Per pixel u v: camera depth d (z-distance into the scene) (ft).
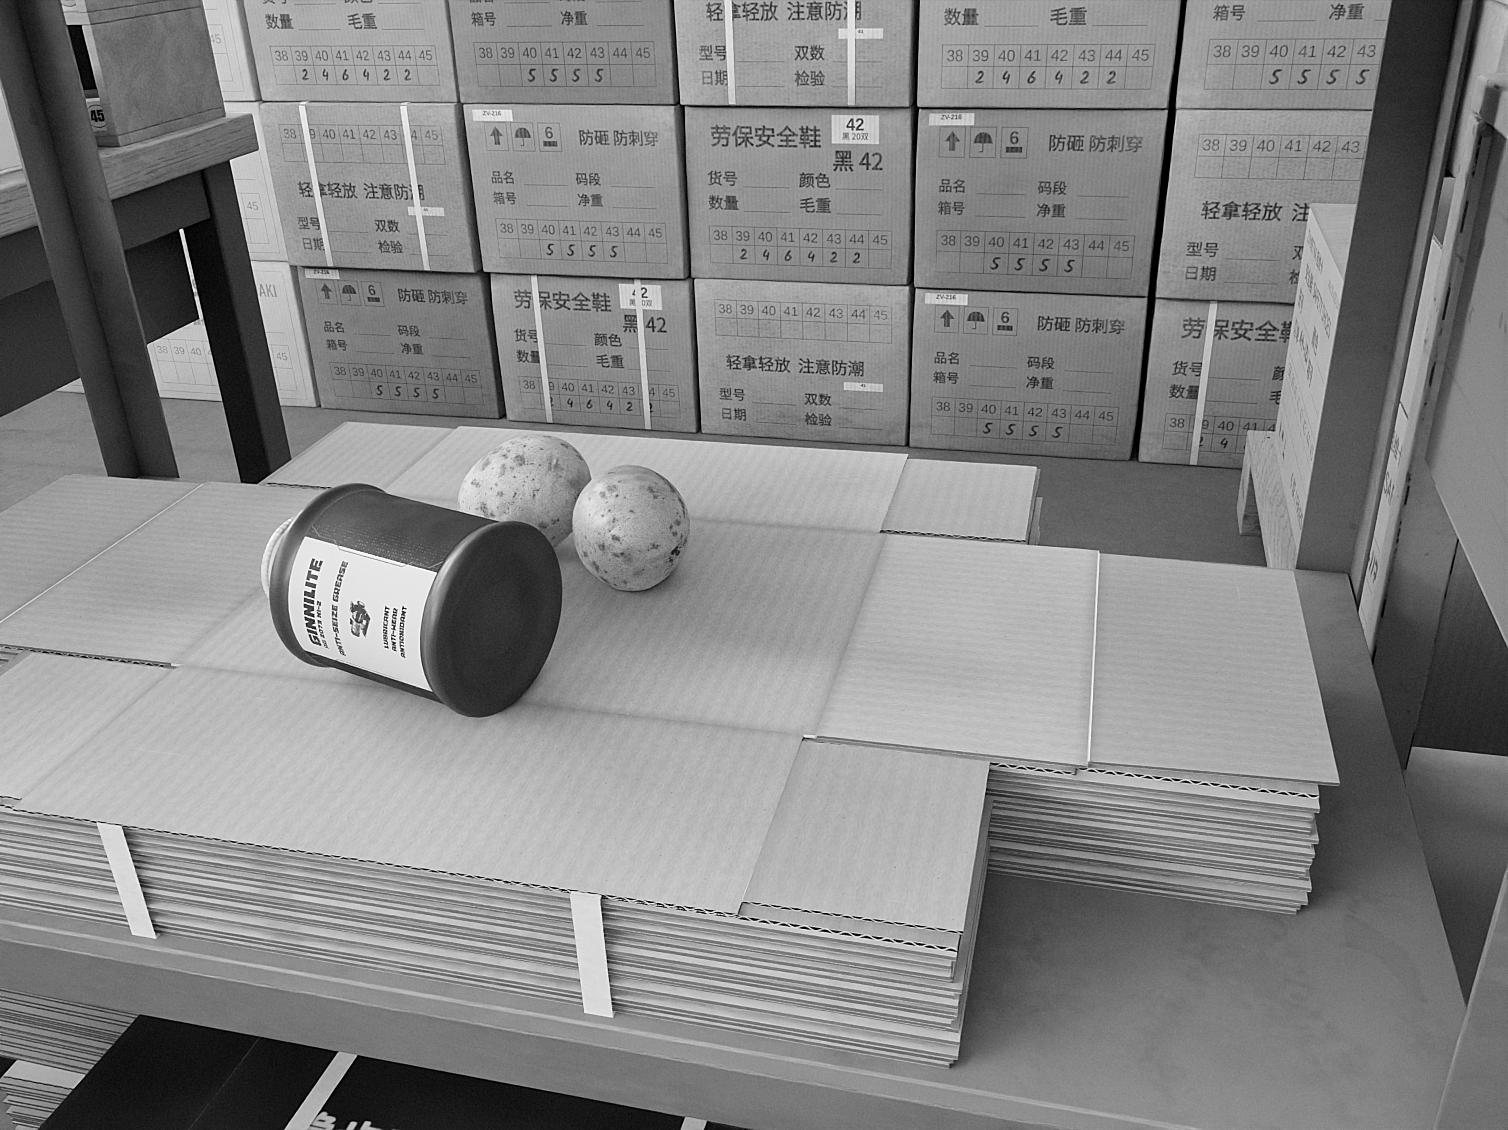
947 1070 1.666
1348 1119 1.584
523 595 2.032
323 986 1.848
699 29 7.506
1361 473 2.674
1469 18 2.192
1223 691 2.027
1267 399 7.718
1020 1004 1.758
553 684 2.104
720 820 1.793
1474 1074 1.427
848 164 7.694
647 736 1.971
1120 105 7.150
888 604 2.296
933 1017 1.636
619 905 1.674
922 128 7.488
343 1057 2.545
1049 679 2.072
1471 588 3.473
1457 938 2.453
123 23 3.622
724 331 8.340
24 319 3.592
